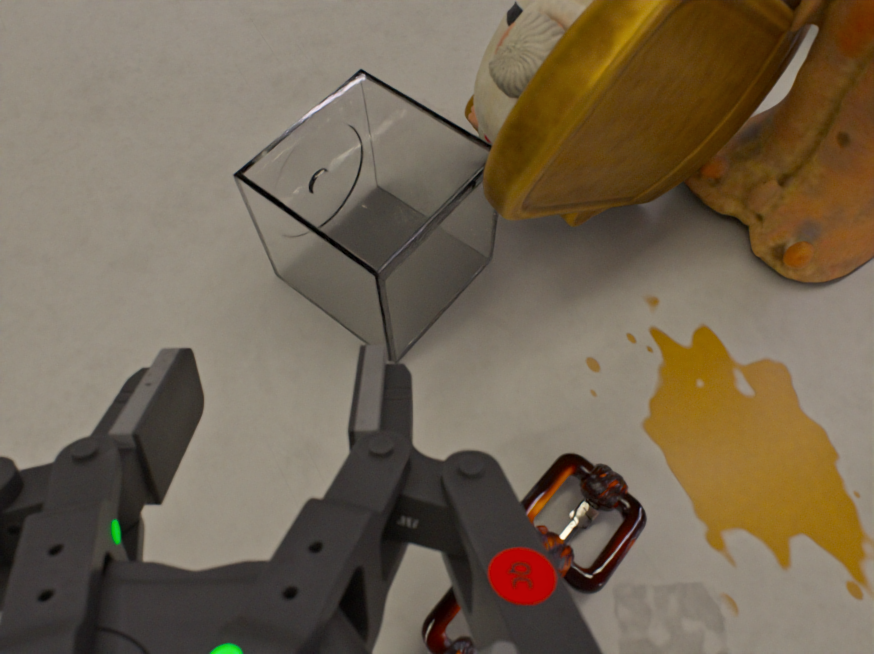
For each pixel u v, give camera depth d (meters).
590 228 0.334
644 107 0.209
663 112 0.223
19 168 0.360
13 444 0.287
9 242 0.337
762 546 0.261
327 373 0.300
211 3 0.421
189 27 0.410
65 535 0.108
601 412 0.288
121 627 0.100
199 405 0.177
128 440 0.140
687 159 0.289
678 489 0.272
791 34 0.262
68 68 0.396
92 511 0.112
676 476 0.275
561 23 0.212
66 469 0.129
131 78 0.391
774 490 0.271
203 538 0.267
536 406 0.290
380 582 0.124
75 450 0.131
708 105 0.250
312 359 0.303
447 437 0.285
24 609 0.096
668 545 0.262
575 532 0.255
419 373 0.299
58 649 0.088
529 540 0.112
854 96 0.254
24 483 0.132
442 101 0.376
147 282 0.324
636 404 0.290
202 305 0.318
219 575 0.109
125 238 0.337
